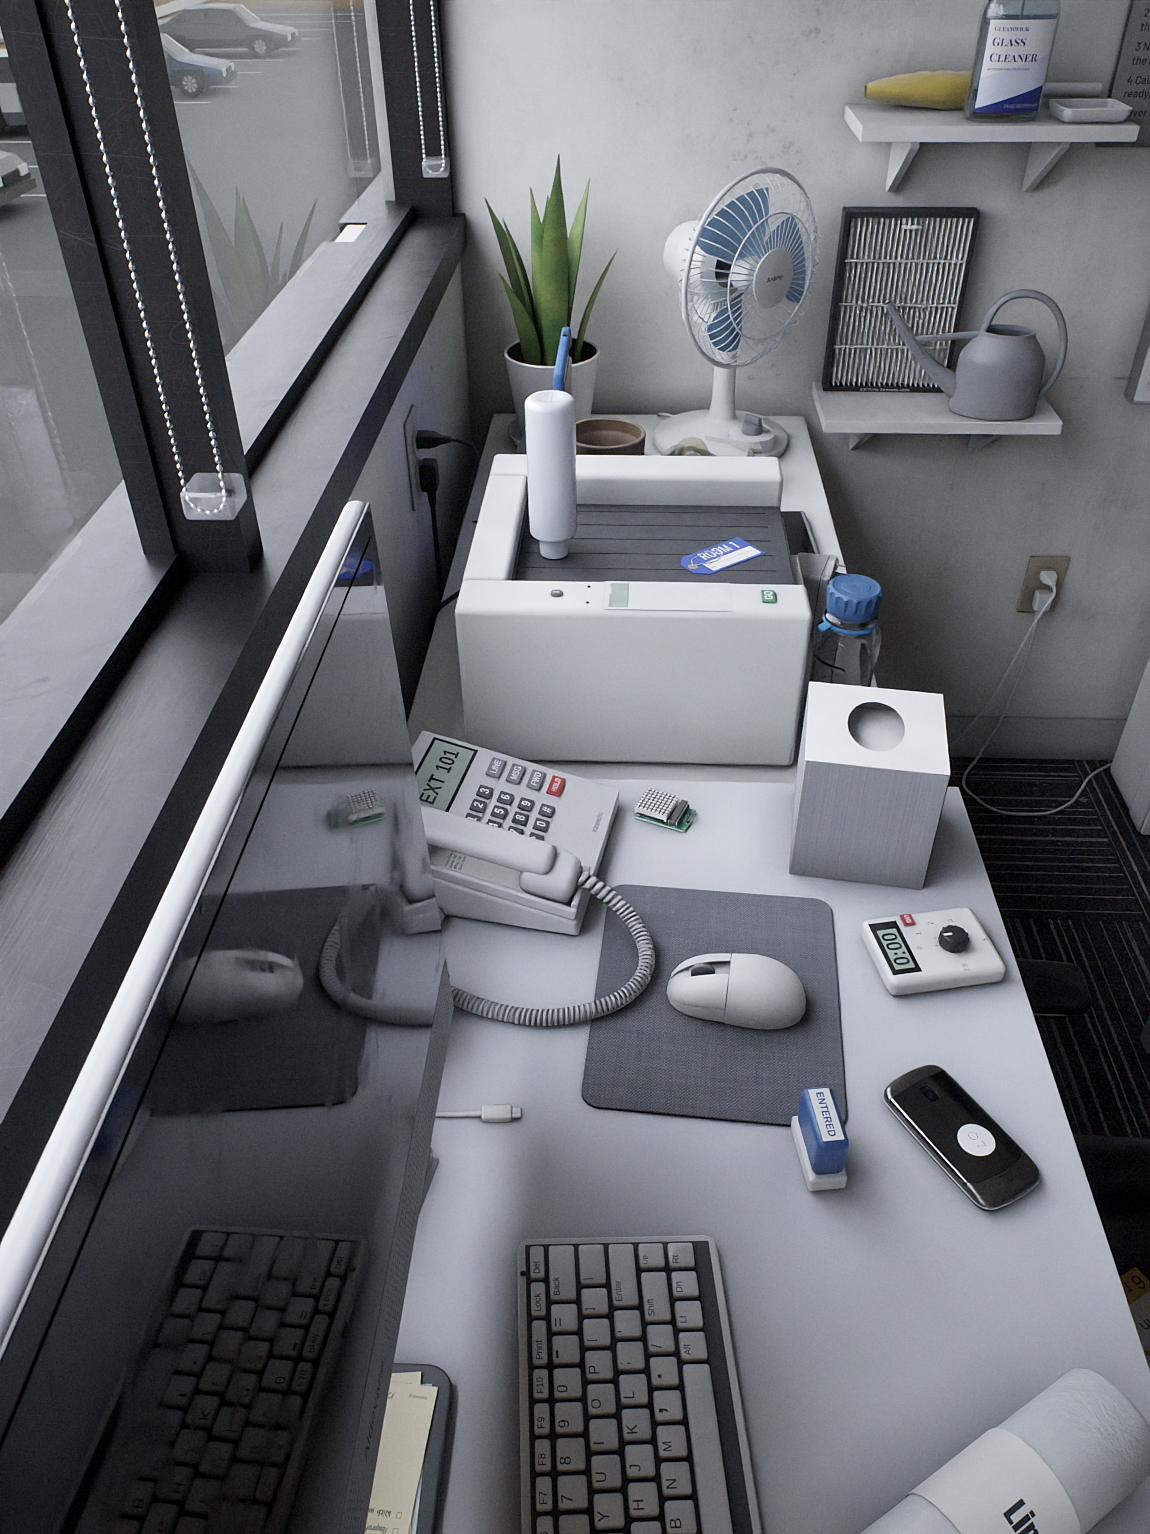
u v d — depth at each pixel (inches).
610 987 36.10
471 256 71.25
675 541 49.47
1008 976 36.45
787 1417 26.28
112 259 29.56
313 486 39.86
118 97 27.26
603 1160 31.47
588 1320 27.40
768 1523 24.62
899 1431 26.02
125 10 26.16
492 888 37.28
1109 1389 24.43
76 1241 10.78
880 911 38.73
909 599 84.65
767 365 74.55
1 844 25.19
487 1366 27.22
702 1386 26.38
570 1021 35.11
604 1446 25.25
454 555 61.14
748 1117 32.36
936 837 41.59
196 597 33.98
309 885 18.03
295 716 17.42
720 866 40.52
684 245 65.70
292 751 17.21
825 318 72.55
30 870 24.89
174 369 31.27
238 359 54.68
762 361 74.40
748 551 48.64
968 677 88.61
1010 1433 23.98
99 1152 11.23
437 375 64.14
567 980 36.50
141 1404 12.08
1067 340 67.52
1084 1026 71.83
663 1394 26.19
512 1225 30.01
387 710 23.36
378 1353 22.54
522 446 65.34
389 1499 24.66
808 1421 26.20
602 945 37.49
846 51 63.65
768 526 50.48
